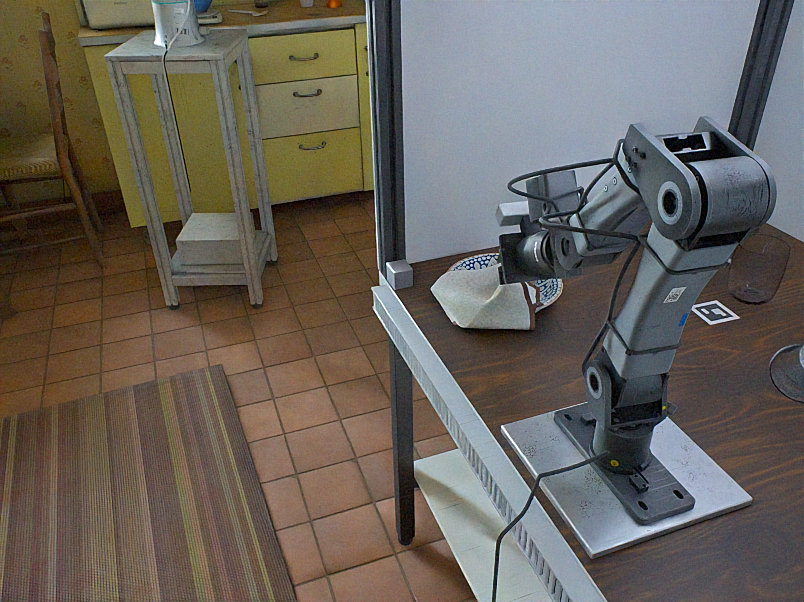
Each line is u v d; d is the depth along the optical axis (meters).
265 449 1.925
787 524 0.779
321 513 1.732
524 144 1.254
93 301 2.603
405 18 1.066
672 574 0.727
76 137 3.046
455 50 1.120
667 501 0.781
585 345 1.068
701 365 1.021
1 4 2.721
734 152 0.617
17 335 2.428
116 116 2.634
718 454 0.870
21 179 2.894
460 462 1.553
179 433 1.978
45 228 3.138
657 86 1.291
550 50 1.178
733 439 0.892
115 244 2.993
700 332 1.092
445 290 1.145
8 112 2.912
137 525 1.707
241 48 2.291
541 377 1.005
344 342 2.347
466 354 1.055
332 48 2.776
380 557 1.620
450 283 1.164
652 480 0.807
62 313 2.537
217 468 1.860
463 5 1.088
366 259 2.837
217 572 1.588
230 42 2.183
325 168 3.023
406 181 1.208
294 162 2.961
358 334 2.385
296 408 2.067
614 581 0.721
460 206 1.273
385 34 1.029
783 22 1.268
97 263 2.852
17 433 1.995
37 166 2.553
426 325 1.123
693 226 0.579
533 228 1.007
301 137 2.916
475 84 1.161
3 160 2.600
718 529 0.774
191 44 2.153
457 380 1.002
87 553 1.642
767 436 0.896
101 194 3.194
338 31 2.751
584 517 0.776
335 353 2.295
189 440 1.953
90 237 2.747
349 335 2.381
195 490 1.796
